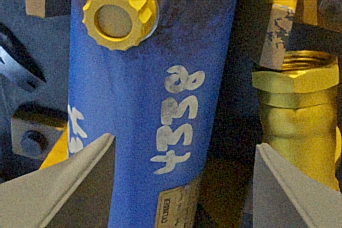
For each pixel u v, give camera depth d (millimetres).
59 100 411
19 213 95
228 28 272
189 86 271
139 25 219
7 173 461
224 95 378
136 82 264
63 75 399
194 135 293
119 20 223
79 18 265
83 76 277
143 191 301
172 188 306
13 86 414
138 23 219
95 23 224
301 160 301
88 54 268
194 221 373
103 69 266
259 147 149
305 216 102
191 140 293
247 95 375
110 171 147
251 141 392
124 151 287
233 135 393
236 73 368
